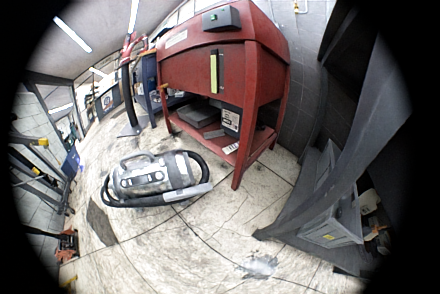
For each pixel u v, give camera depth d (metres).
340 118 0.256
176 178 0.434
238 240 0.408
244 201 0.573
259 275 0.172
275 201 0.547
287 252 0.253
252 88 0.266
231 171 0.725
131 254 0.212
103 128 1.423
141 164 0.426
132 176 0.388
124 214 0.444
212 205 0.566
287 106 0.671
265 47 0.190
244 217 0.504
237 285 0.134
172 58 0.465
